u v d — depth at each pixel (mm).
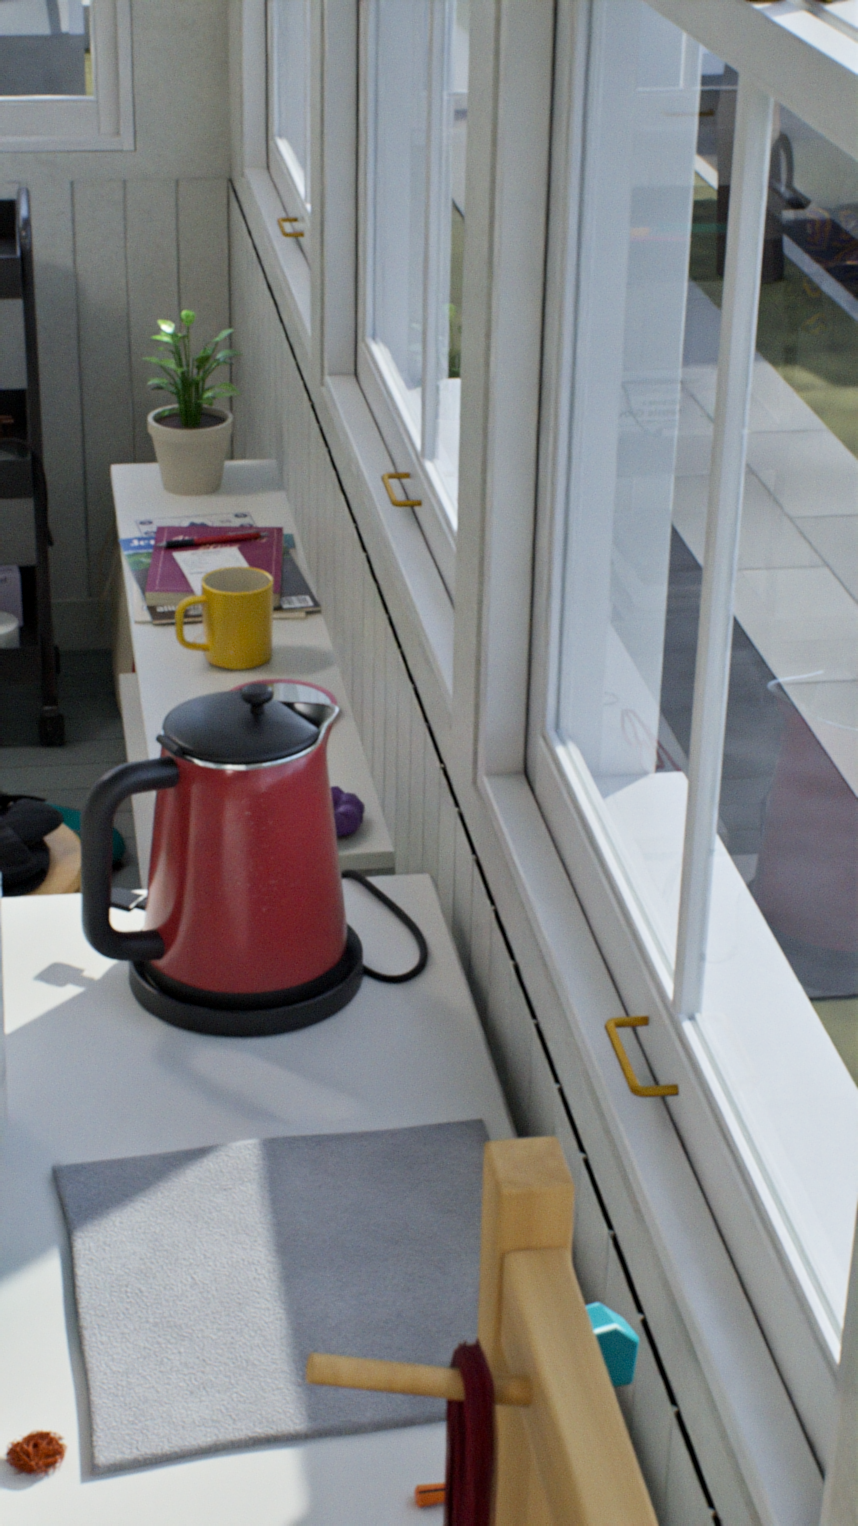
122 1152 1739
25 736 4025
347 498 2722
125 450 4200
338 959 1911
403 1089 1814
